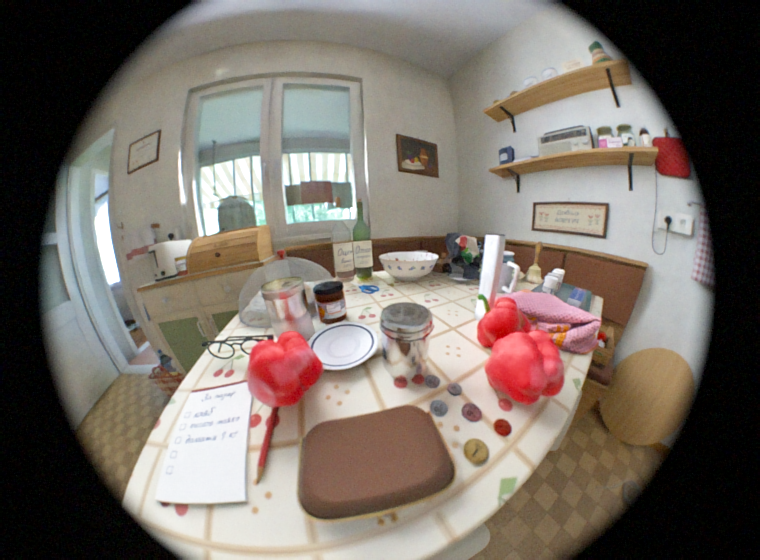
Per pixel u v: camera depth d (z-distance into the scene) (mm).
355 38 508
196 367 172
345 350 232
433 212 1252
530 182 706
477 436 103
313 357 150
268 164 766
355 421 110
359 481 67
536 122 510
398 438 95
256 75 487
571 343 158
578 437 311
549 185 605
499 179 897
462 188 1230
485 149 909
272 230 900
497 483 61
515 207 851
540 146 504
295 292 233
